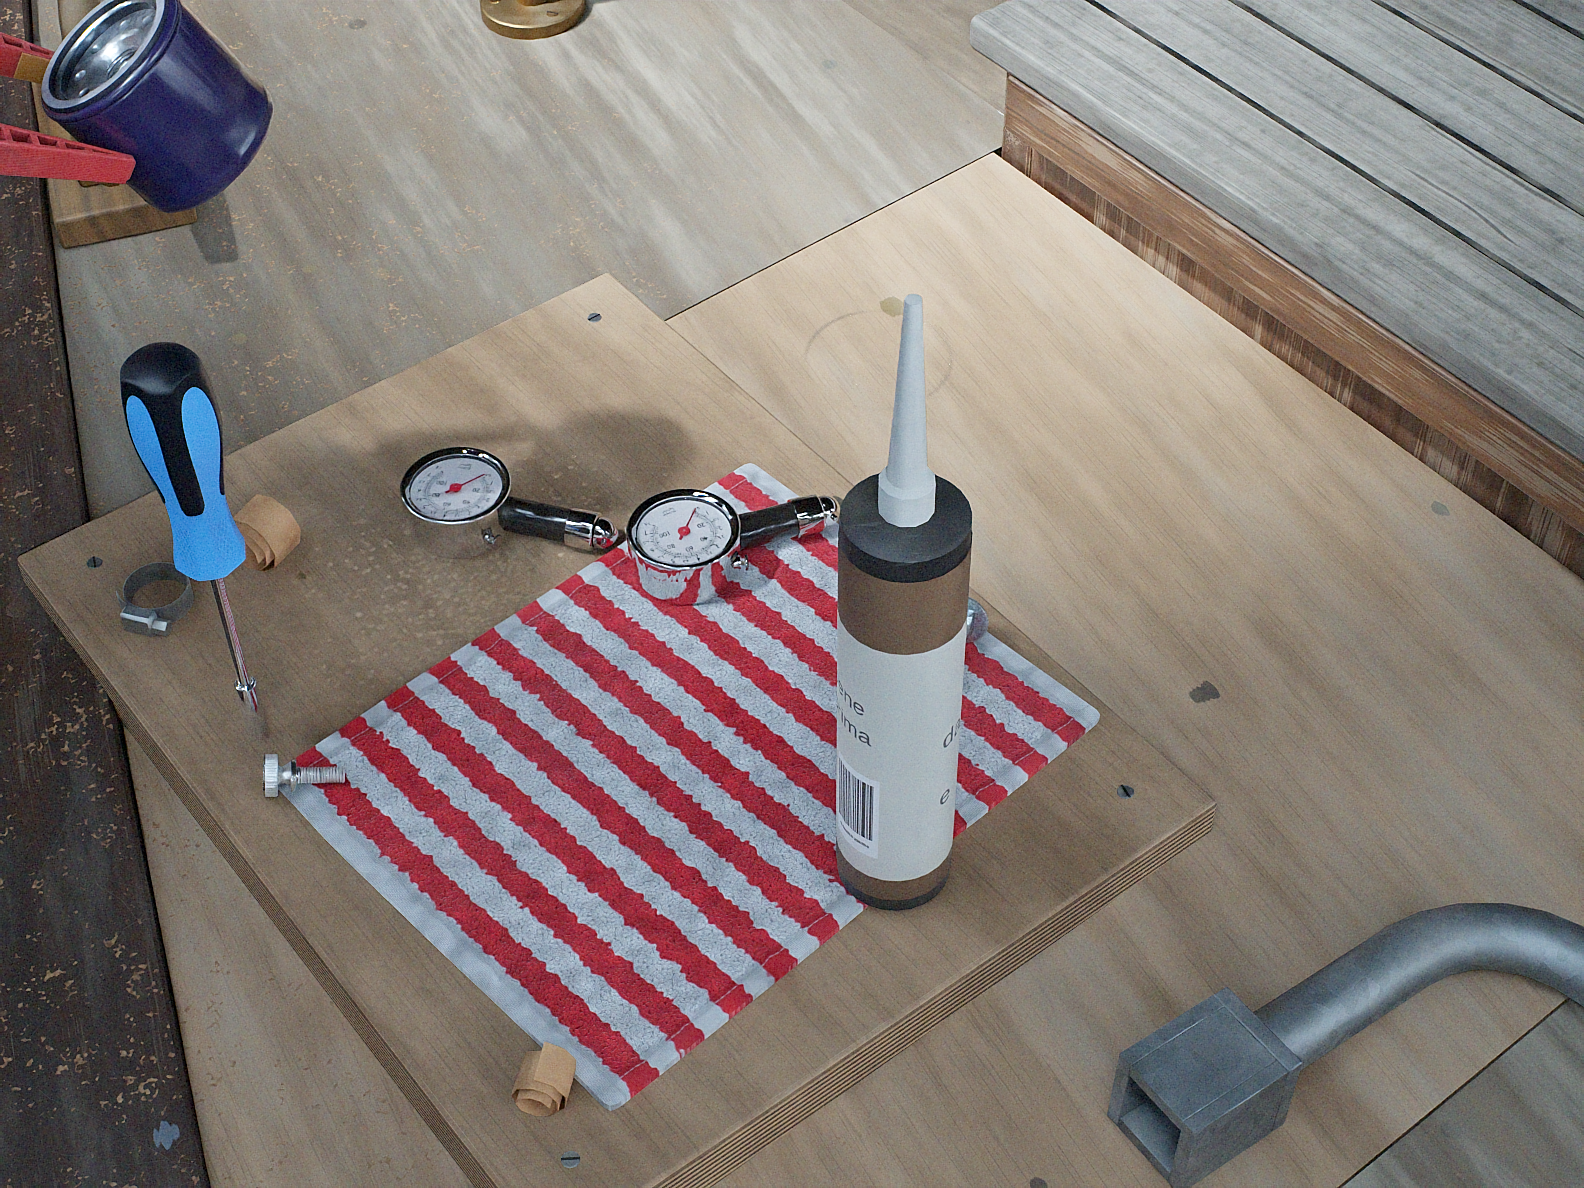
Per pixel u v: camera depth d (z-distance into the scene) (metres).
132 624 1.118
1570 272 1.158
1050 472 1.217
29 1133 0.967
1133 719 1.106
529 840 1.031
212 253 1.355
